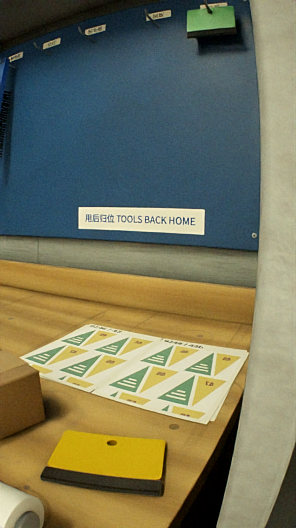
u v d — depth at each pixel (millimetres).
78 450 296
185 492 249
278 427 57
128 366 491
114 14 696
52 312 731
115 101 737
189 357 522
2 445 298
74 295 841
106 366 490
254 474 61
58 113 809
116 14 694
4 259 991
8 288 921
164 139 704
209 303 695
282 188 51
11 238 964
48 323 663
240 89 615
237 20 582
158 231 744
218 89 634
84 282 821
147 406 387
